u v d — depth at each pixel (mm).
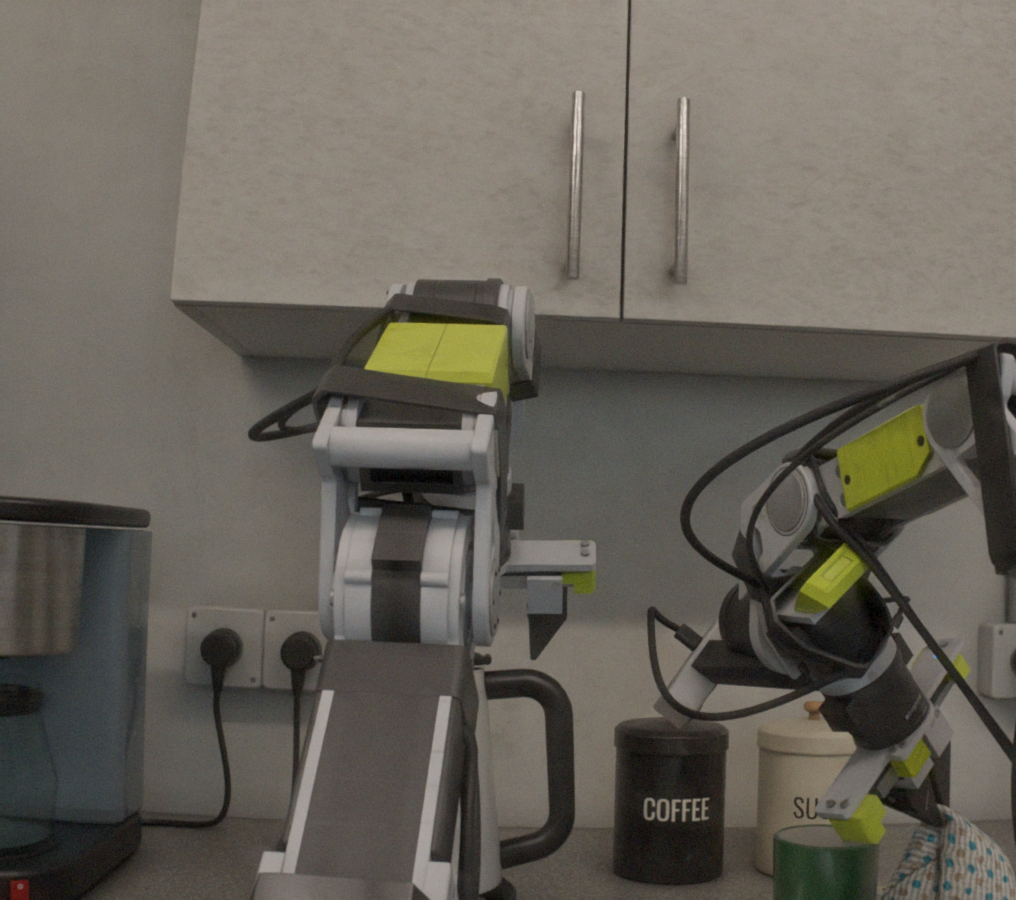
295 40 1066
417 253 1053
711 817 1088
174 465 1303
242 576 1296
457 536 540
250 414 1318
